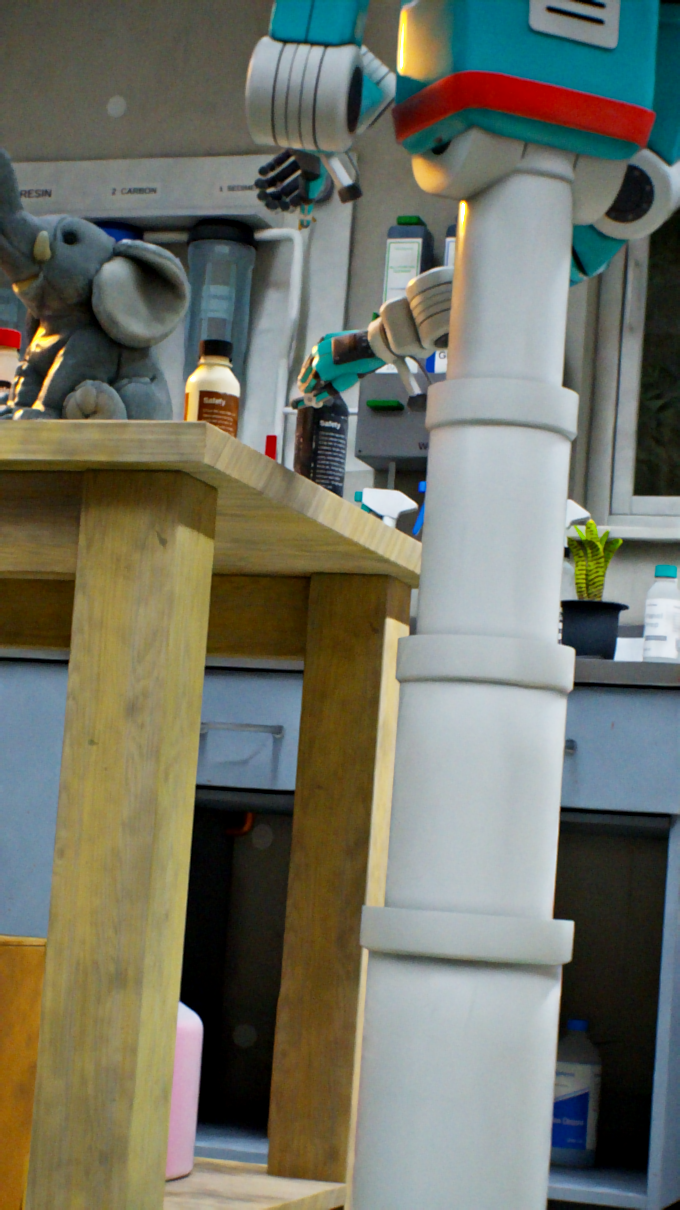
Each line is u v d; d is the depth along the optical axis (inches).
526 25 74.14
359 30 74.56
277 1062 103.14
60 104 191.25
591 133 75.24
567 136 74.98
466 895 72.80
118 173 188.23
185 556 81.59
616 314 178.71
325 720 103.84
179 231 182.32
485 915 72.10
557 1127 157.53
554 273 75.37
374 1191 72.93
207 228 179.11
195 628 82.74
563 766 146.99
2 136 192.69
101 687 81.20
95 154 189.83
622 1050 169.86
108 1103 79.74
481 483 74.16
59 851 81.15
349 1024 102.25
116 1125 79.58
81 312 87.58
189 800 82.94
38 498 83.05
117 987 80.02
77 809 81.08
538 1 74.24
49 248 87.10
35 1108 80.58
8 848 158.64
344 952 102.61
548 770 73.98
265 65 73.12
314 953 103.04
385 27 182.79
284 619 106.59
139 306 88.01
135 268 88.42
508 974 72.44
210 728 153.03
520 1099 72.50
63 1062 80.40
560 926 73.39
